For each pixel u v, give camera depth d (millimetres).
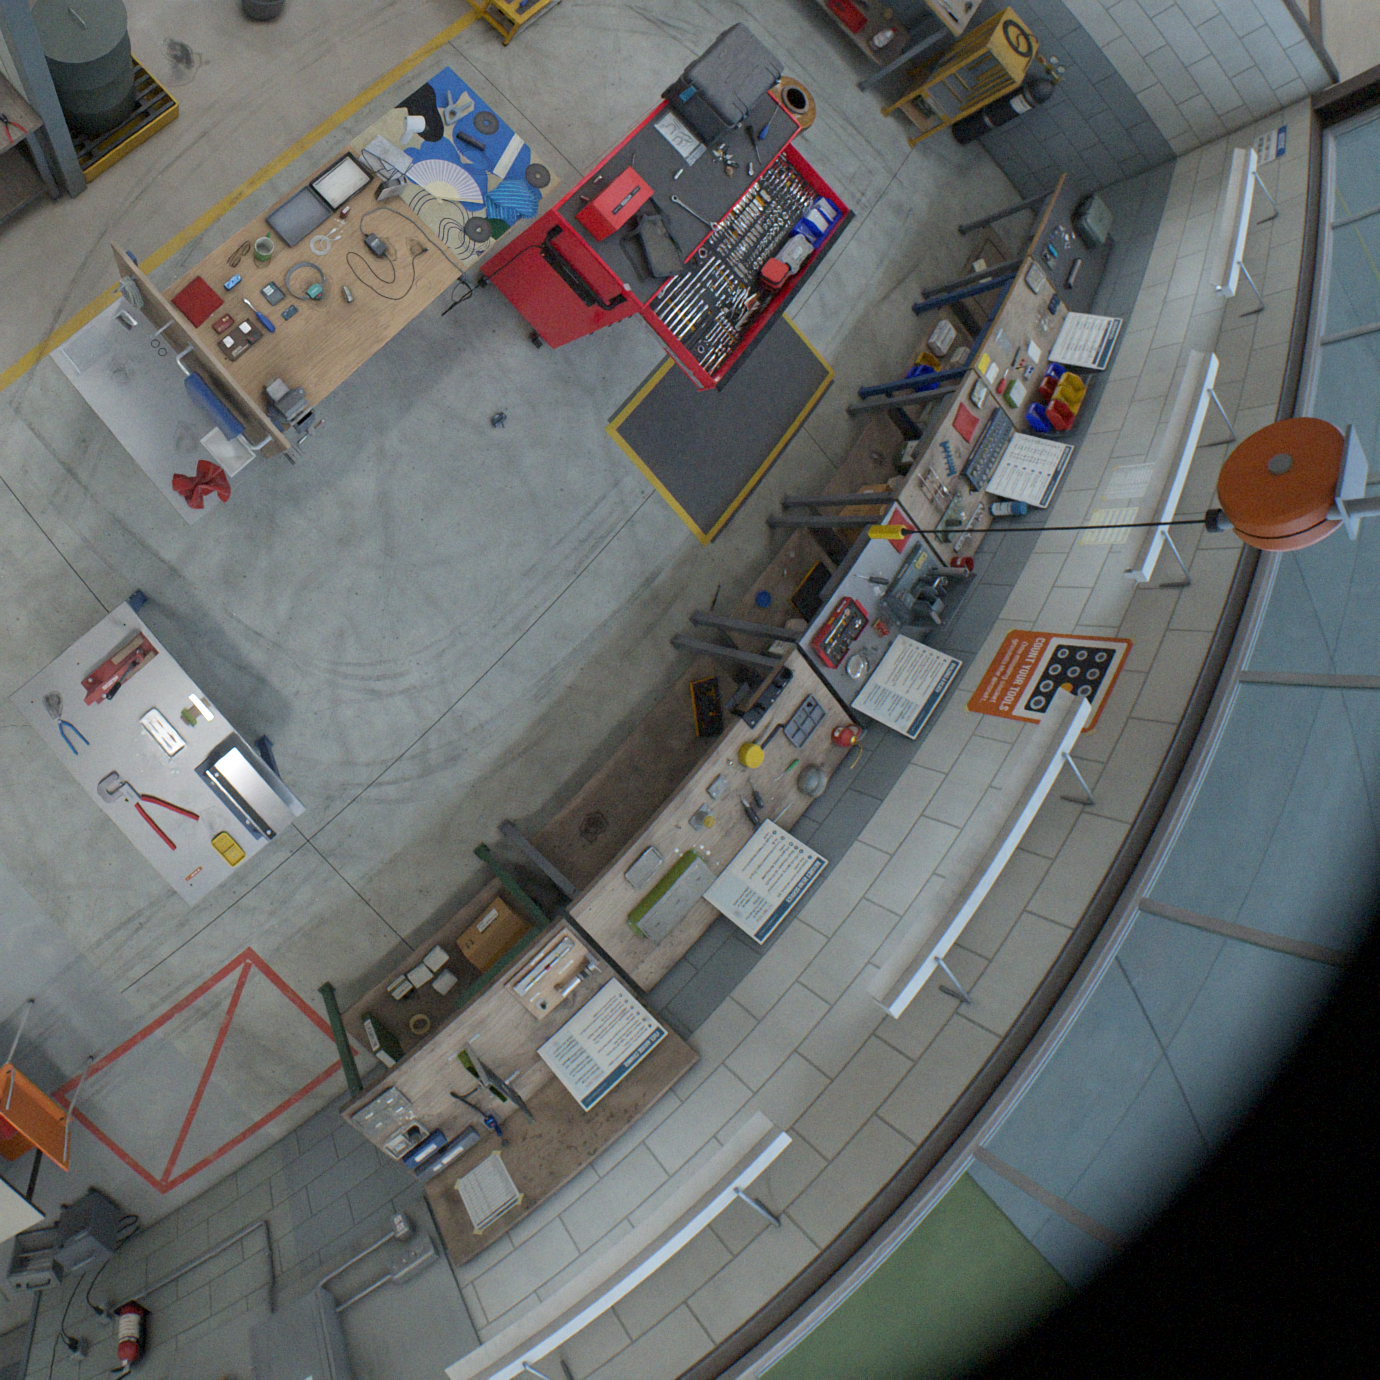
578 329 3538
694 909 2521
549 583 3714
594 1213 1682
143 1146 2873
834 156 4483
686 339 3171
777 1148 1338
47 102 3135
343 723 3498
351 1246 2076
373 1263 1946
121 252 2454
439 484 3818
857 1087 1483
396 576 3691
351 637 3606
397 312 3099
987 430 3077
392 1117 2268
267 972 3162
